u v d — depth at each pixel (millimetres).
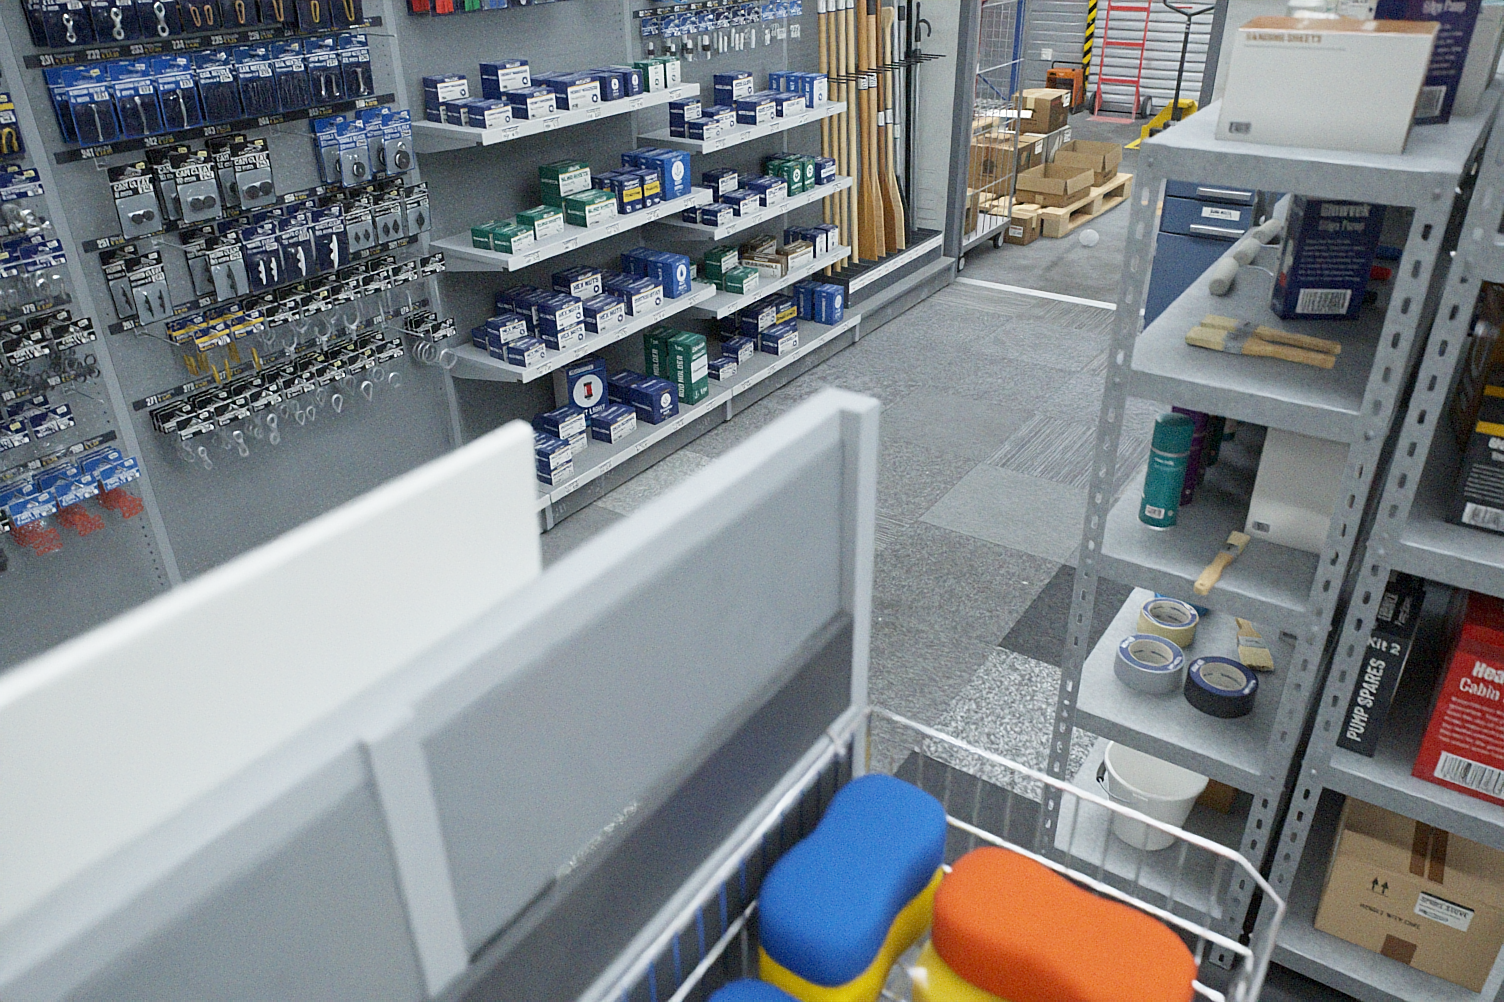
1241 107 1551
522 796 683
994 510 3675
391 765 575
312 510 3251
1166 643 2142
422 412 3501
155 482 2826
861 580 989
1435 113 1648
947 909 877
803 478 880
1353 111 1483
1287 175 1492
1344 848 1956
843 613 997
